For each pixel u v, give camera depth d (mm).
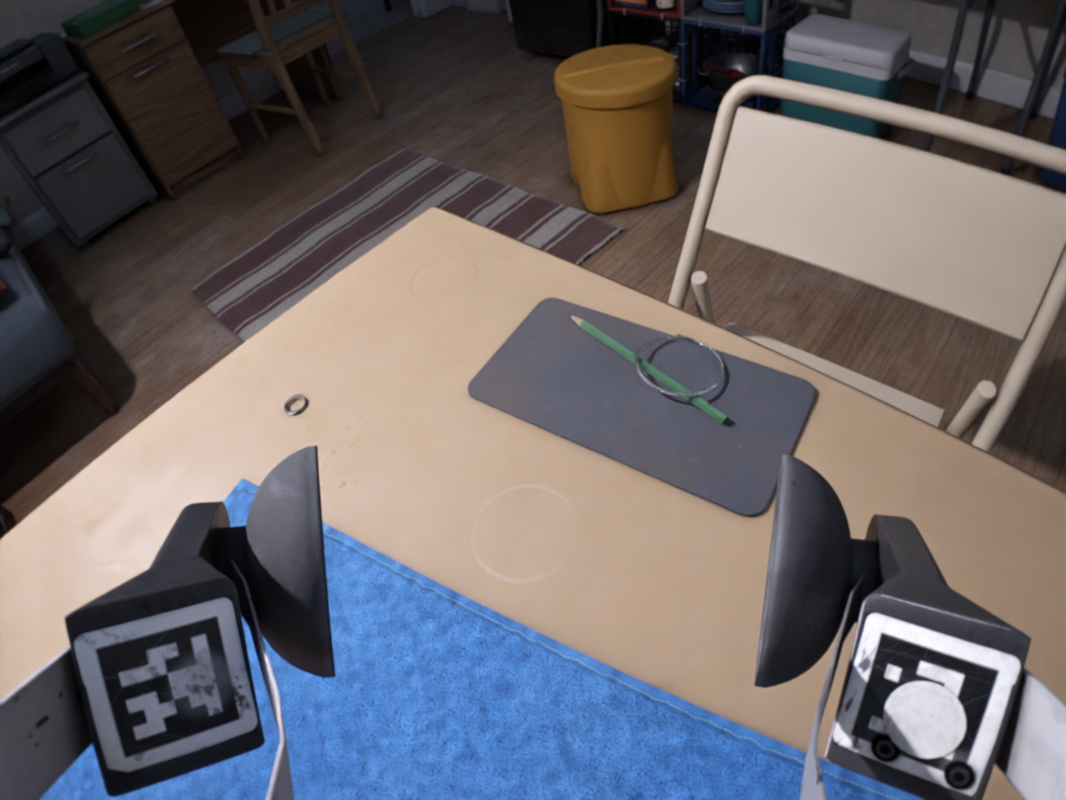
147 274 2141
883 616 67
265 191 2382
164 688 65
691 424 436
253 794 318
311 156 2515
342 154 2467
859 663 68
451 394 499
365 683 353
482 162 2203
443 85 2771
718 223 718
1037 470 1074
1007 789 254
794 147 637
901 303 1422
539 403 473
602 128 1652
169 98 2300
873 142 584
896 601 66
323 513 444
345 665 362
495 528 413
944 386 1245
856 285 1487
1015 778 55
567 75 1645
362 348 555
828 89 595
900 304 1420
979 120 1914
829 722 298
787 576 82
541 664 344
